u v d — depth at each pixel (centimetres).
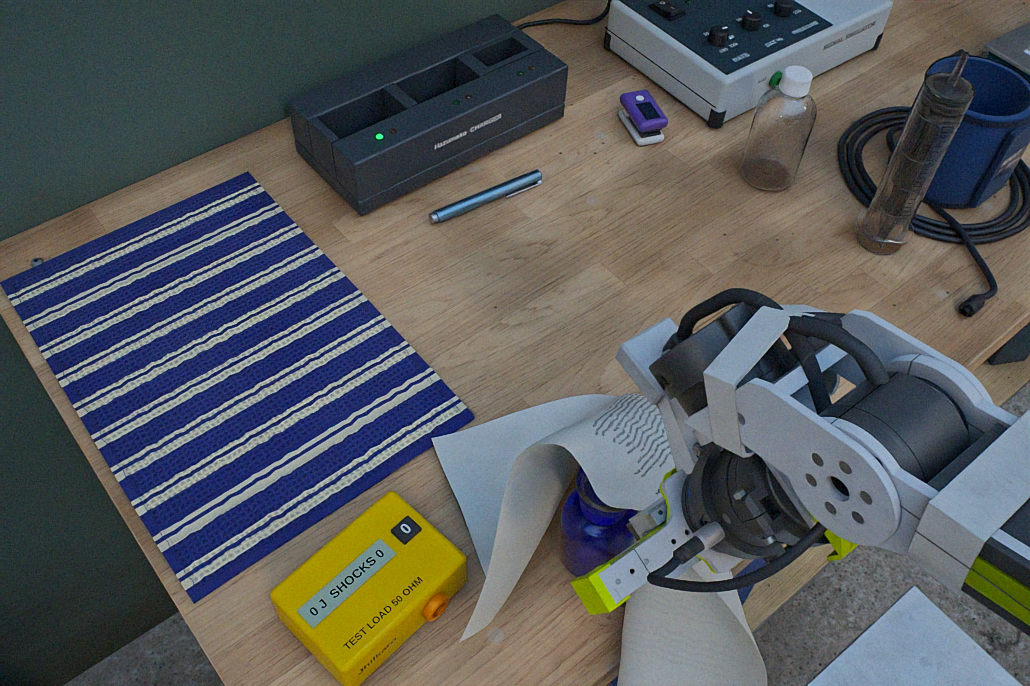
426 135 94.8
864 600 166.0
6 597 128.3
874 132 108.2
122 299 88.4
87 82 88.5
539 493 67.1
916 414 36.8
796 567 150.2
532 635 69.6
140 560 143.3
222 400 81.6
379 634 64.2
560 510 76.3
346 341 86.2
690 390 44.7
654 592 66.6
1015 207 100.9
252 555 72.5
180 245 93.2
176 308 88.0
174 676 153.0
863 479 36.1
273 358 84.7
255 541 73.3
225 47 95.8
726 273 93.8
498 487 76.8
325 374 83.8
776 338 41.1
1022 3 128.9
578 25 120.8
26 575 128.1
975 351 88.6
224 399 81.7
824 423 36.8
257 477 76.9
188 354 84.6
